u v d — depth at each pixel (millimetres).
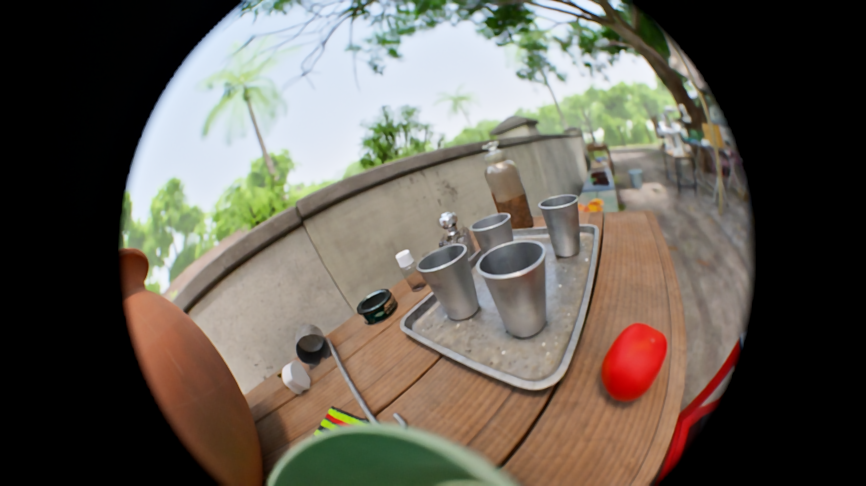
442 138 3412
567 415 103
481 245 334
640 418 53
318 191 441
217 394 70
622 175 2828
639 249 215
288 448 119
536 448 90
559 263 299
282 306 398
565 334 179
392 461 67
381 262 579
